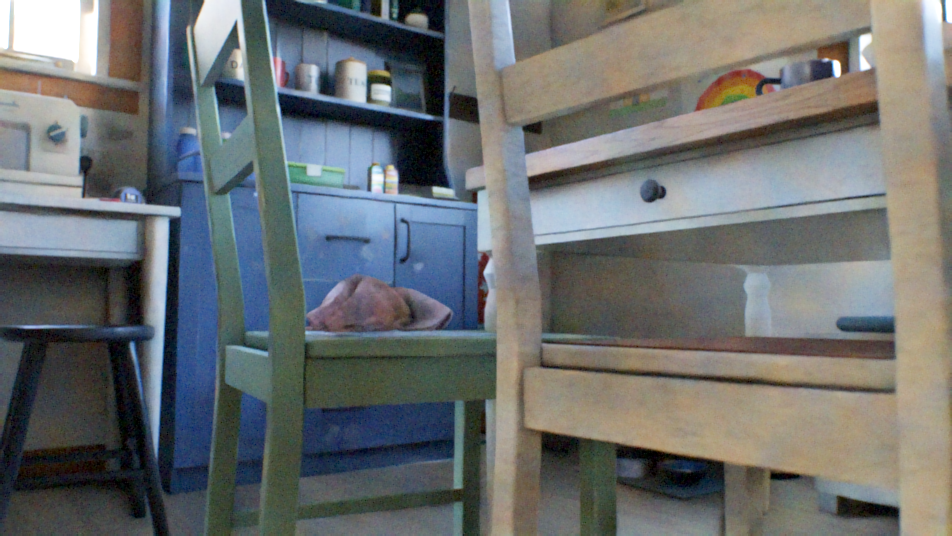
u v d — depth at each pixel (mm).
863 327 1822
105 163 2280
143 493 1802
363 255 2362
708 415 560
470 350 910
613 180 1199
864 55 990
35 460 1672
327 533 1683
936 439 437
